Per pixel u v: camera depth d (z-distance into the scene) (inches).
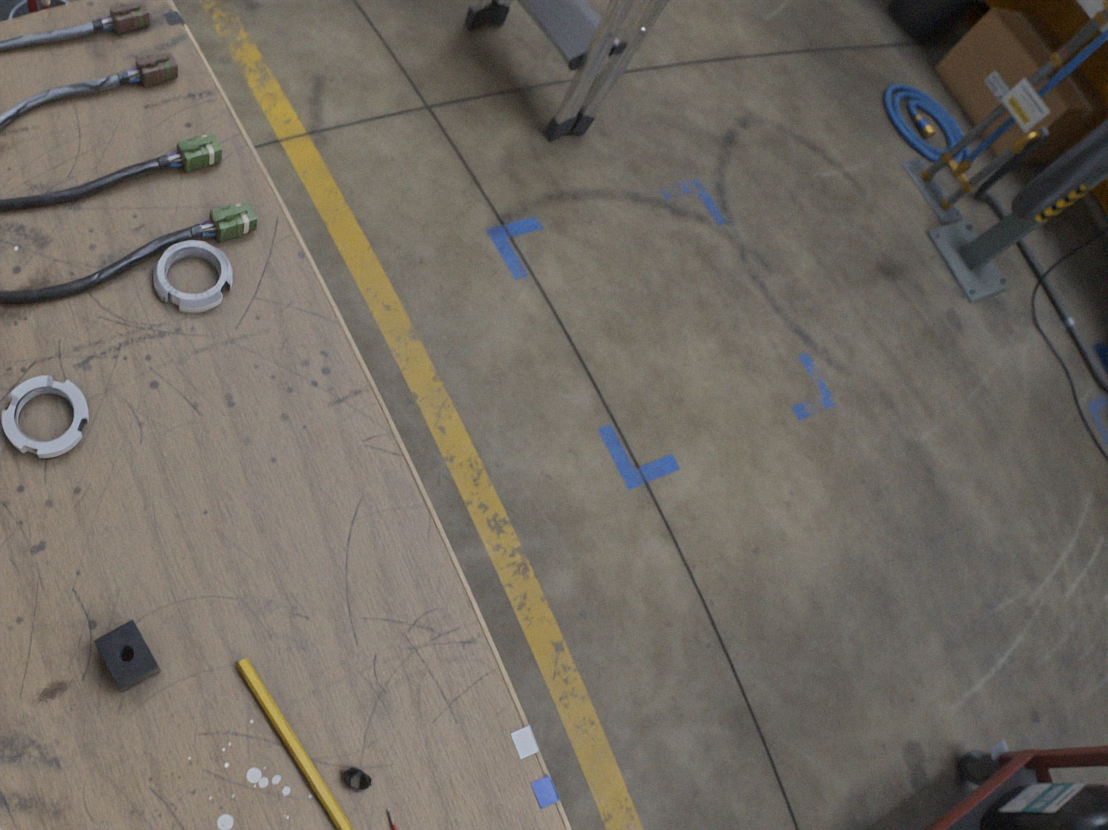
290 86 66.94
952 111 71.71
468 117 66.56
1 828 17.41
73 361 20.32
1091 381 62.57
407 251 62.49
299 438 19.87
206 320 20.68
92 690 18.23
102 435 19.81
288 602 18.82
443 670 18.47
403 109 66.55
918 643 54.90
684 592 55.64
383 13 69.93
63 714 18.08
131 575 18.92
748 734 53.01
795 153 67.58
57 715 18.07
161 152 22.12
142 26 23.35
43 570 18.92
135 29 23.34
